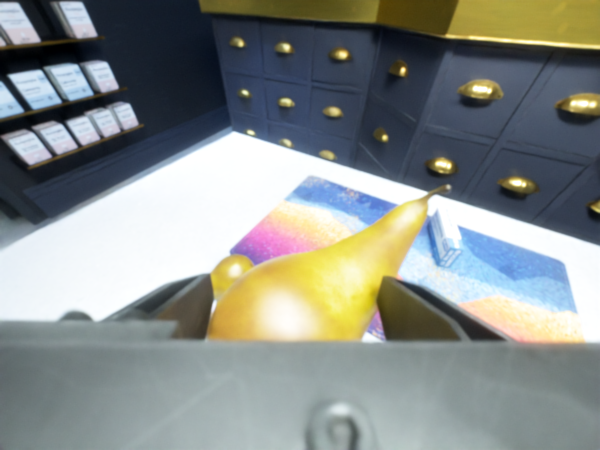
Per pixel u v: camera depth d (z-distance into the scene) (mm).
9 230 1387
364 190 557
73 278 374
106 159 1626
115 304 344
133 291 359
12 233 1370
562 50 569
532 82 628
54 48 1239
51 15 1191
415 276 387
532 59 603
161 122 1876
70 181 1488
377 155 1106
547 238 456
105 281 371
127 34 1487
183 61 1857
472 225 478
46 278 373
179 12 1706
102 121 1363
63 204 1492
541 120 664
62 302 345
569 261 416
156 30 1619
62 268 387
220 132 2411
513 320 337
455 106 740
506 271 397
